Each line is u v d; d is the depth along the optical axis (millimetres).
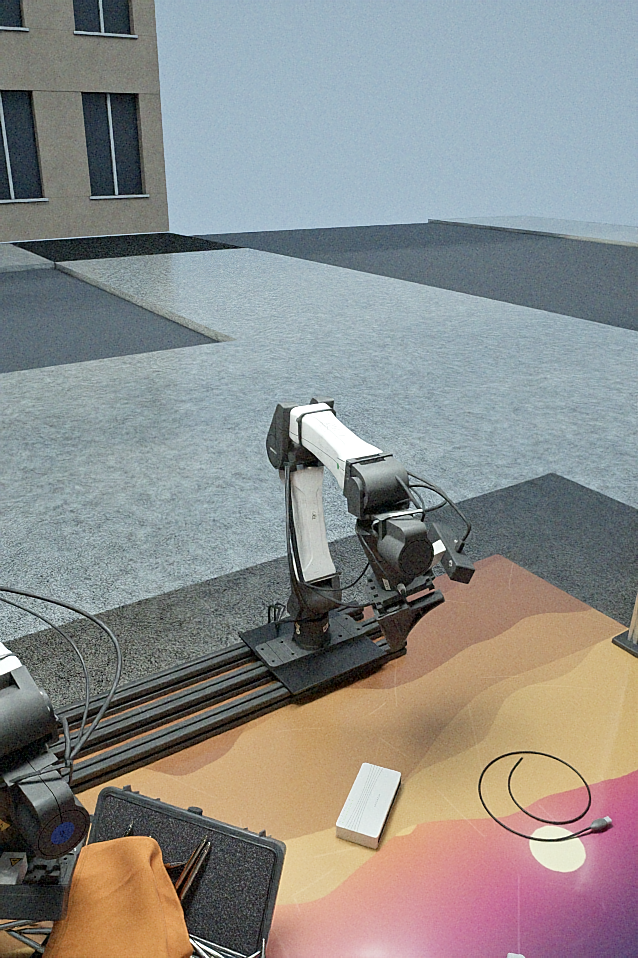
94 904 816
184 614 2800
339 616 1398
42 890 675
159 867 843
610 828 1002
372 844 971
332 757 1128
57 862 742
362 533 1010
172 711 1190
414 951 843
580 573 3083
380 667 1331
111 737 1146
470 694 1263
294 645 1314
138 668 2501
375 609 1058
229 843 836
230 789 1069
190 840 850
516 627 1444
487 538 3367
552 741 1158
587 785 1069
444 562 1038
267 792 1064
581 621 1462
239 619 2772
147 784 1075
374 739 1164
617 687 1277
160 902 824
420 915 885
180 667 1280
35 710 696
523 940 854
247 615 2797
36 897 672
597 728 1184
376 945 850
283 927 871
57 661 2530
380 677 1305
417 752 1138
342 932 865
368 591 1077
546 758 1125
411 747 1148
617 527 3468
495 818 1016
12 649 2588
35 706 697
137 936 780
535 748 1144
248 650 1328
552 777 1089
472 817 1022
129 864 833
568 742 1156
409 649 1380
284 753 1136
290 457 1188
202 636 2672
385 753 1136
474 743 1155
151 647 2609
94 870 848
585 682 1290
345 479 1022
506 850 971
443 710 1226
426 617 1476
